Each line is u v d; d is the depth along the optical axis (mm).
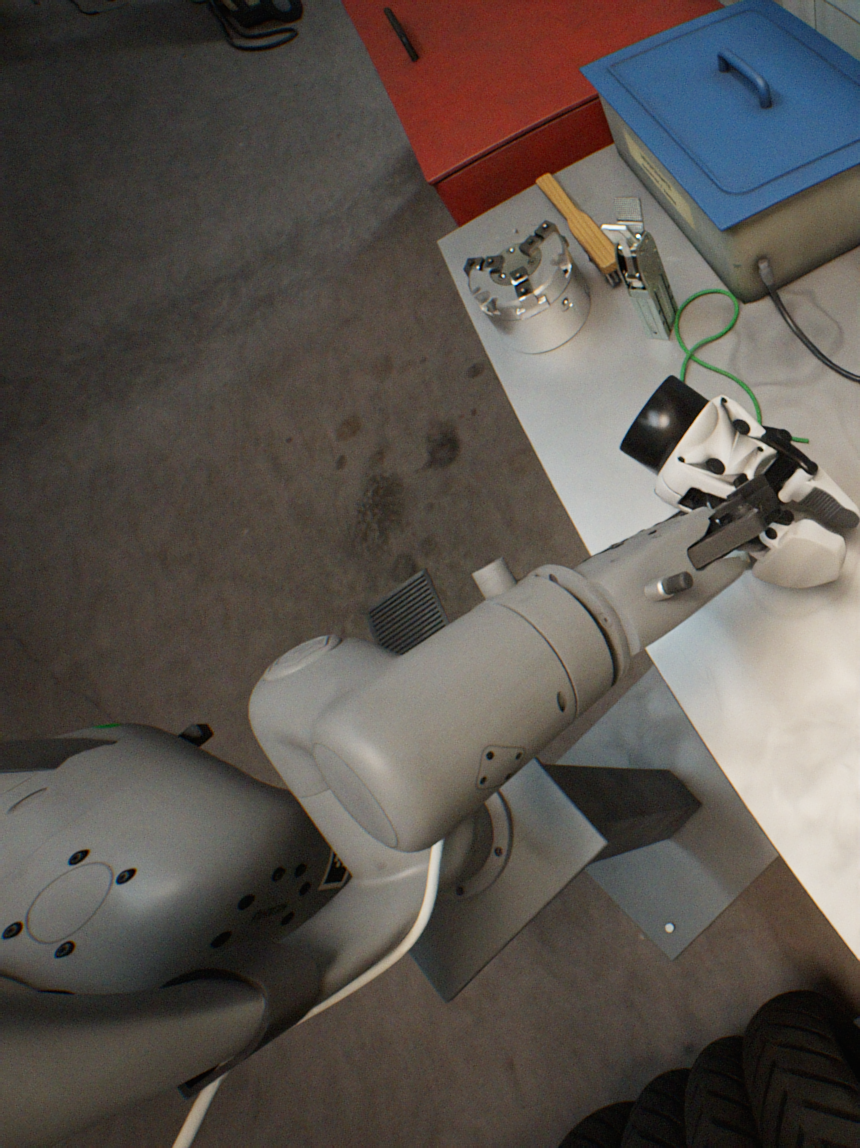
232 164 2094
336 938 239
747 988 1148
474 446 1603
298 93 2263
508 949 1157
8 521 1511
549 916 1189
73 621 1402
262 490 1552
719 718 560
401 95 833
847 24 729
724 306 724
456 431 1620
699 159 632
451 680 258
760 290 713
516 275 632
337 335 1752
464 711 253
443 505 1540
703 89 680
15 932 250
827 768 545
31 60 2341
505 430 1621
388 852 271
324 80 2293
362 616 1425
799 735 555
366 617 1421
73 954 248
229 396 1673
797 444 660
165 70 2338
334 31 2443
